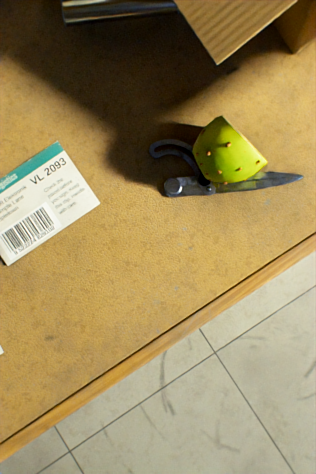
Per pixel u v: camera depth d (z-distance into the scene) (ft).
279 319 5.113
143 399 5.095
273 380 5.072
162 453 5.052
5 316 2.388
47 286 2.392
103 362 2.360
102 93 2.452
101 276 2.389
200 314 2.363
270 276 2.367
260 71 2.437
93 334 2.370
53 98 2.457
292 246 2.375
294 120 2.416
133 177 2.418
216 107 2.431
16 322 2.384
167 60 2.454
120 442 5.071
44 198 2.421
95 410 5.100
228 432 5.049
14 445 2.345
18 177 2.431
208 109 2.431
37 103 2.457
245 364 5.091
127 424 5.082
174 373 5.104
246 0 2.006
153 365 5.116
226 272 2.373
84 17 2.376
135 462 5.054
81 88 2.456
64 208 2.415
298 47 2.380
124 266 2.389
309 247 2.371
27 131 2.449
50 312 2.383
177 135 2.427
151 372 5.111
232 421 5.055
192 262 2.381
